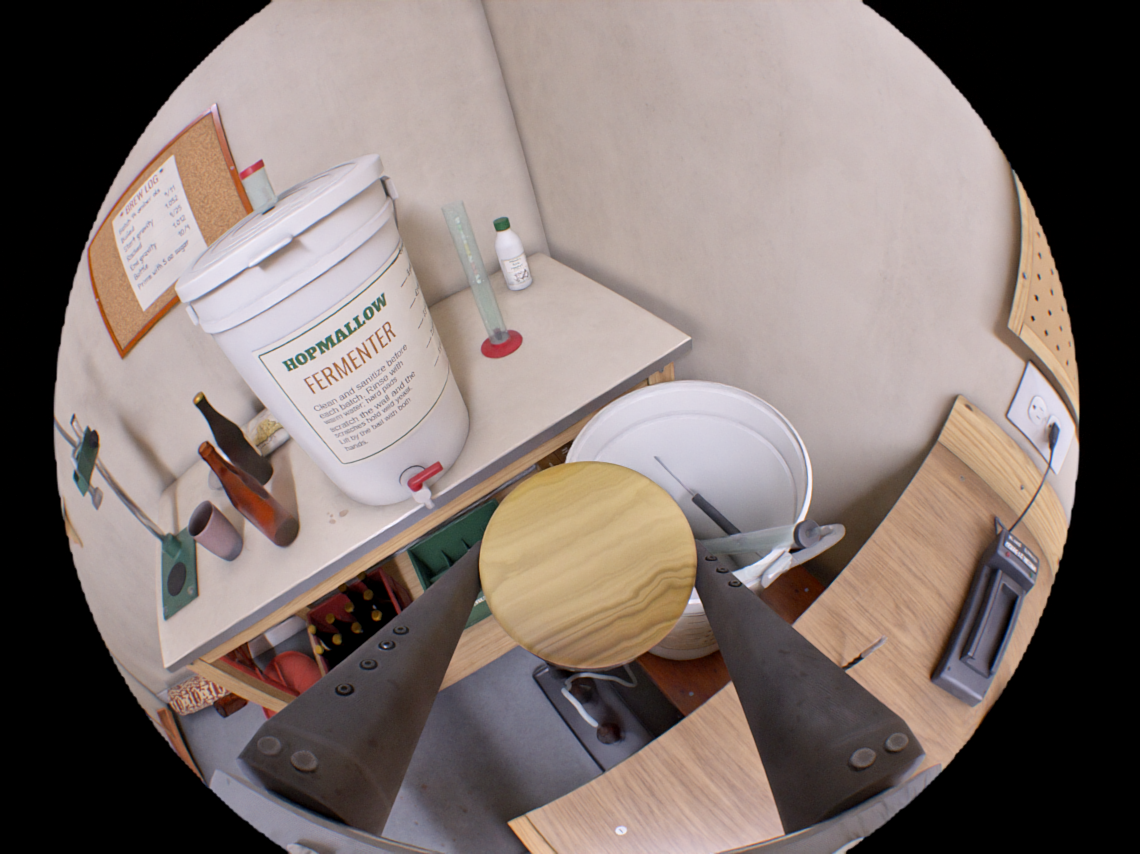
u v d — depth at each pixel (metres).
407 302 0.546
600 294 0.953
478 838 0.830
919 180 0.303
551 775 0.966
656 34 0.456
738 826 0.233
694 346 0.863
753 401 0.608
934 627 0.295
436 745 1.063
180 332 0.726
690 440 0.723
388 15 0.590
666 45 0.460
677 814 0.258
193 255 0.657
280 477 0.775
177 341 0.730
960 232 0.290
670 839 0.240
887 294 0.431
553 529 0.131
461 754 1.037
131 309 0.597
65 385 0.468
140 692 0.834
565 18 0.554
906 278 0.393
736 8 0.327
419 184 0.894
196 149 0.523
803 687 0.060
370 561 0.715
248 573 0.628
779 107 0.401
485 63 0.787
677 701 0.718
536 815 0.277
